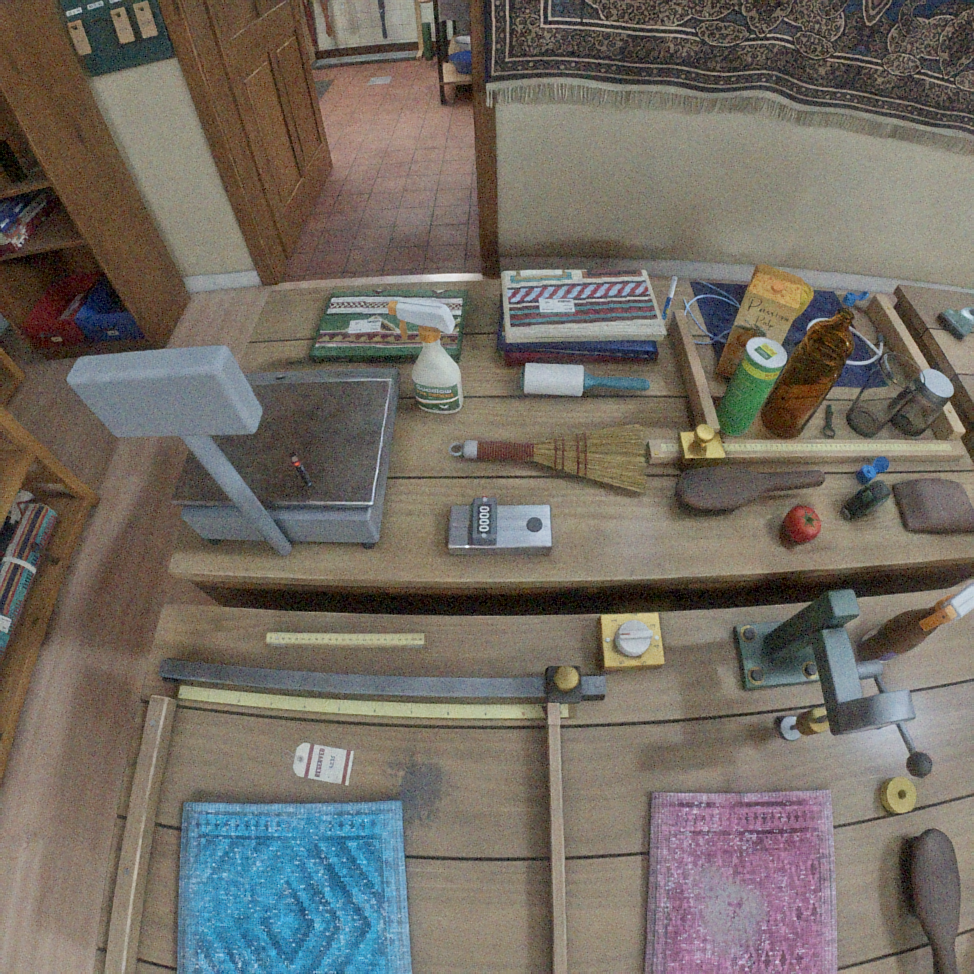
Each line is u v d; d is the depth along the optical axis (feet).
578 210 7.139
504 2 4.792
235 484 2.001
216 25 5.321
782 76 5.207
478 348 3.362
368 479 2.419
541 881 1.830
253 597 2.792
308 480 2.360
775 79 5.235
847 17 4.584
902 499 2.653
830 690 1.744
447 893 1.805
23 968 3.018
